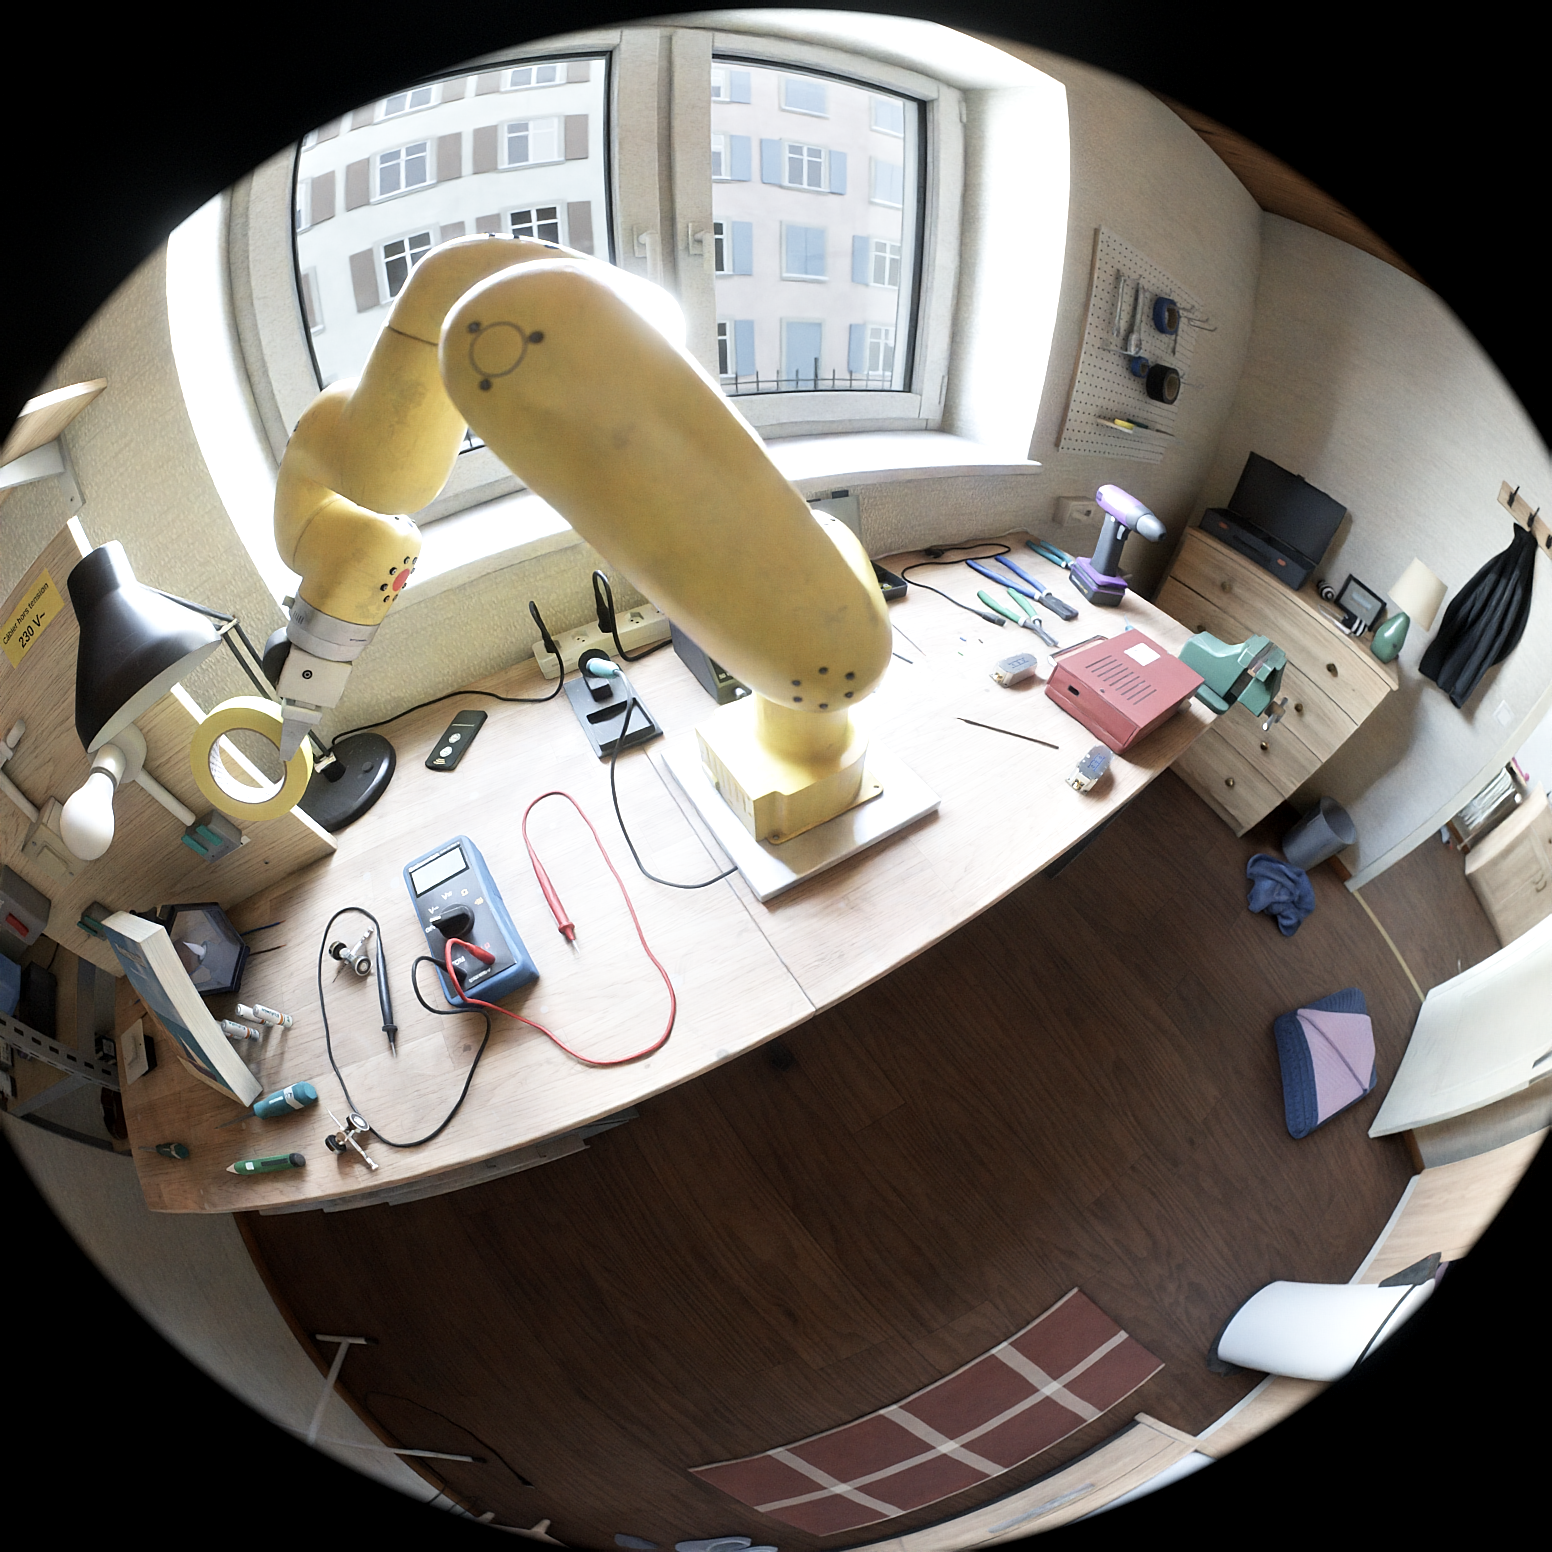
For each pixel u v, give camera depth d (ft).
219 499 0.849
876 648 0.736
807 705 0.816
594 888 1.469
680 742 1.838
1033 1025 3.675
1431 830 2.719
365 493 0.656
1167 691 1.775
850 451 2.482
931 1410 1.359
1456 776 2.268
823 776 1.358
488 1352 1.605
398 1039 1.124
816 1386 1.682
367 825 1.600
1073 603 2.555
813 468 2.211
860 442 2.661
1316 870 4.363
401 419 0.554
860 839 1.516
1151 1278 1.921
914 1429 1.202
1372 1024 2.888
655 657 2.161
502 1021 1.197
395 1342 1.363
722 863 1.527
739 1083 3.477
